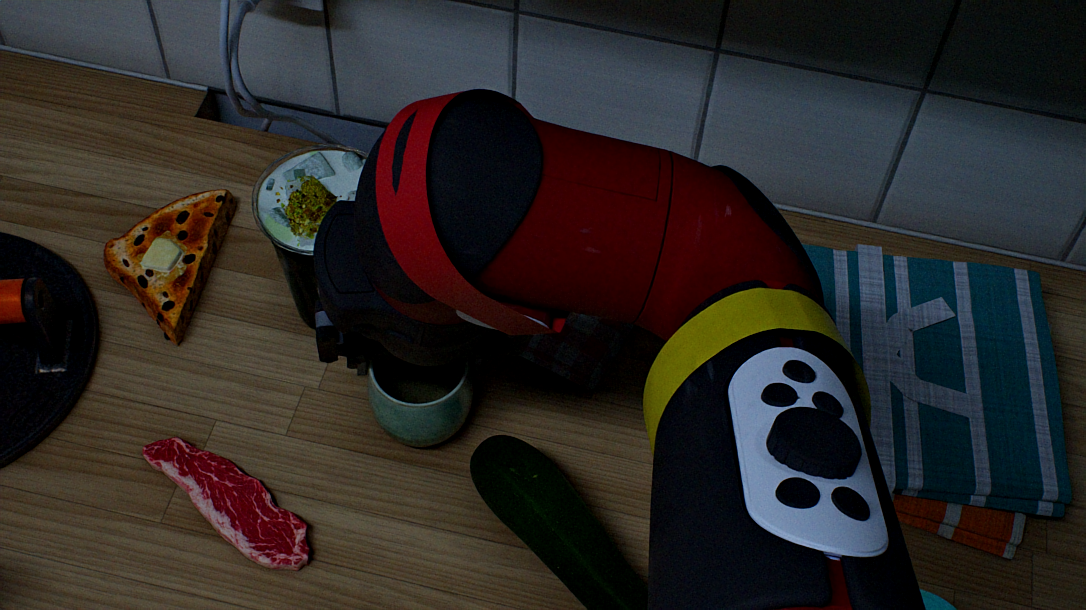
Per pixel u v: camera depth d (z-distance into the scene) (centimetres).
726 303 52.8
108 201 102.9
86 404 92.1
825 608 38.8
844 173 101.0
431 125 57.2
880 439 87.7
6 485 88.2
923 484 86.2
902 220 103.7
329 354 83.1
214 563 85.6
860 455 44.3
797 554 40.3
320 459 90.4
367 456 90.7
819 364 49.1
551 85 100.7
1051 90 90.2
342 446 91.1
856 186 101.8
